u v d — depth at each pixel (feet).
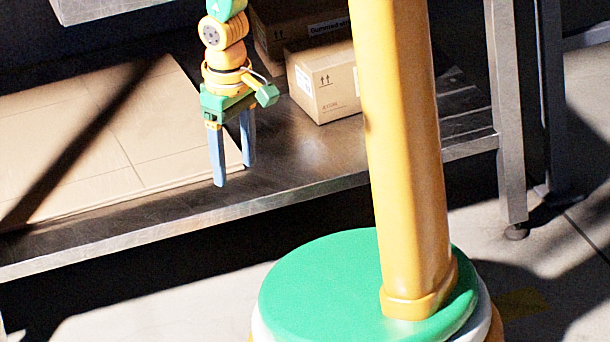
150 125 10.451
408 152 8.188
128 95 10.842
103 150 10.249
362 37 7.909
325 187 9.725
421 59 8.124
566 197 10.514
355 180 9.764
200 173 9.868
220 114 7.822
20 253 9.435
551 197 10.536
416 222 8.386
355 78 10.224
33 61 11.663
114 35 11.756
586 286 9.740
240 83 7.804
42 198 9.840
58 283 10.474
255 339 8.955
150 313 10.064
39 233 9.595
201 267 10.426
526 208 10.154
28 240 9.544
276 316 8.819
